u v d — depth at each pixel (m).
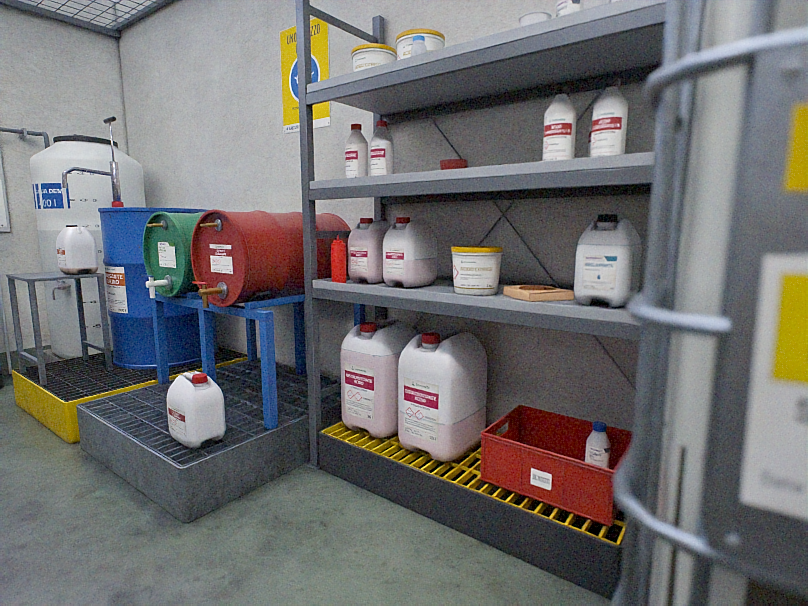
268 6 2.439
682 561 0.481
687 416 0.468
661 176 0.473
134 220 2.466
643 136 1.474
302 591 1.275
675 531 0.431
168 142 3.208
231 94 2.719
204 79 2.863
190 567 1.365
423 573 1.342
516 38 1.212
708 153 0.438
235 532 1.522
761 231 0.355
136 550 1.437
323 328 2.488
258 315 1.769
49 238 2.874
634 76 1.434
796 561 0.367
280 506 1.663
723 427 0.386
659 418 0.630
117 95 3.487
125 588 1.286
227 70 2.714
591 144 1.268
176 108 3.094
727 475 0.388
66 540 1.483
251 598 1.251
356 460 1.773
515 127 1.720
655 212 0.480
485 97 1.735
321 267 2.023
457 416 1.610
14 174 3.055
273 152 2.557
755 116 0.349
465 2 1.778
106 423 1.883
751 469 0.377
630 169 1.089
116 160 2.946
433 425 1.615
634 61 1.368
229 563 1.382
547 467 1.375
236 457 1.692
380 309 2.163
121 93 3.507
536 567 1.365
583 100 1.567
